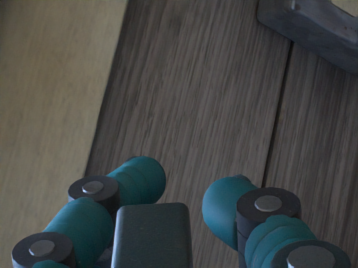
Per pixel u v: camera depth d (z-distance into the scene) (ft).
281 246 0.905
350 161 1.947
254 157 1.809
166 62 1.718
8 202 1.469
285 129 1.859
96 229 0.920
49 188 1.510
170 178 1.699
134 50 1.683
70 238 0.889
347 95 1.960
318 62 1.924
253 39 1.836
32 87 1.511
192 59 1.751
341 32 1.781
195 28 1.762
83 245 0.896
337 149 1.930
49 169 1.513
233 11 1.815
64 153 1.531
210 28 1.781
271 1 1.795
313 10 1.747
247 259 0.947
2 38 1.490
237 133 1.792
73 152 1.540
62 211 0.935
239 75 1.808
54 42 1.540
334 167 1.920
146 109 1.685
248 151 1.803
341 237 1.913
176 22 1.739
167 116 1.708
